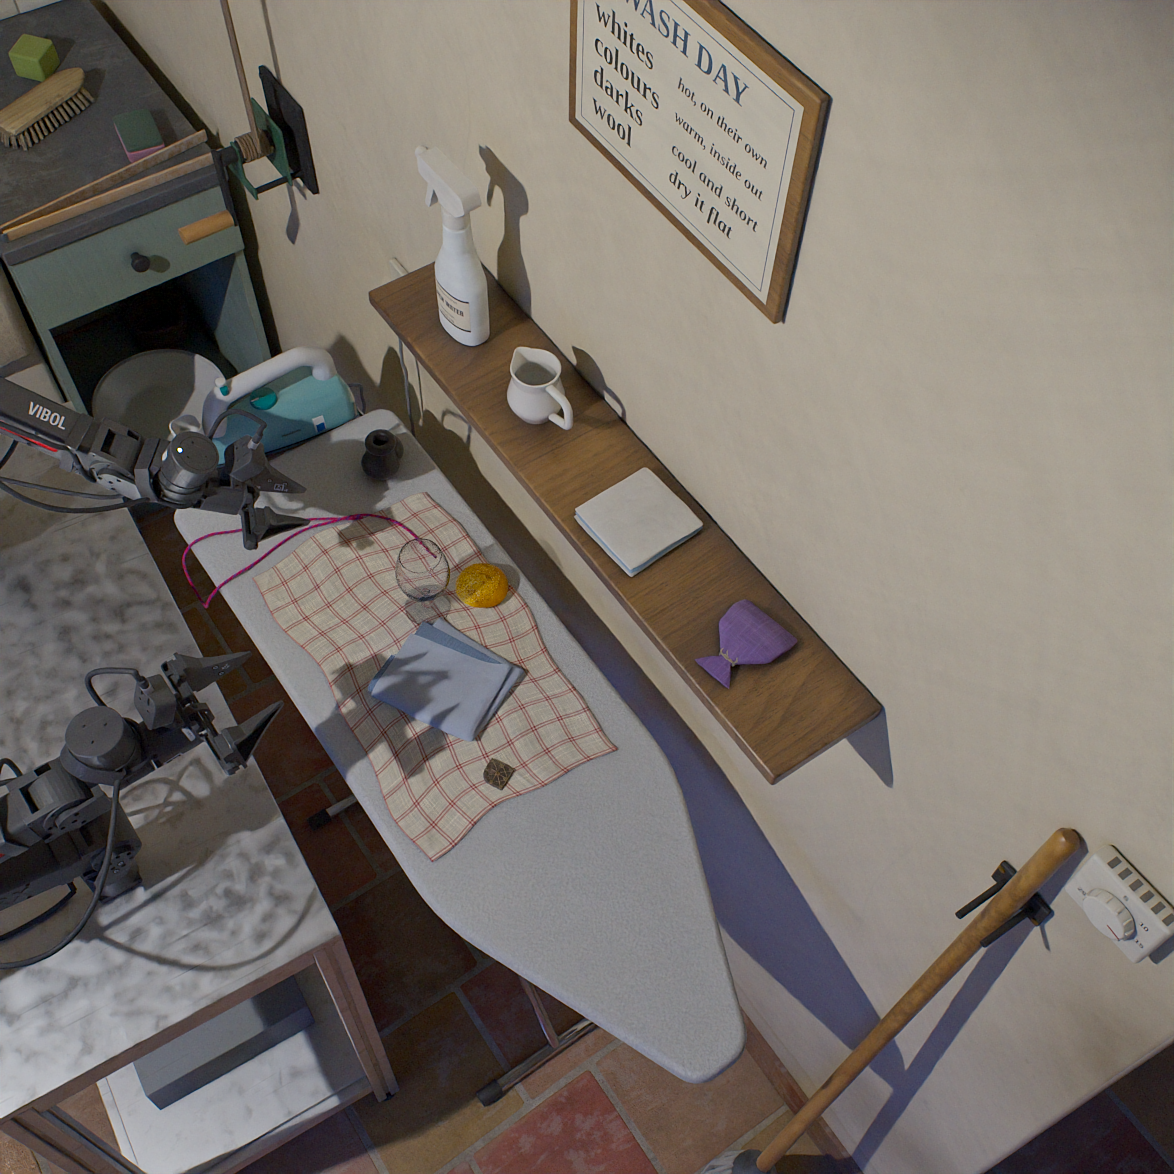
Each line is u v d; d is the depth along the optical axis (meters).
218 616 2.993
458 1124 2.449
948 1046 1.755
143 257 2.492
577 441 1.627
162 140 2.463
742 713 1.437
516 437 1.627
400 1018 2.544
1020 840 1.351
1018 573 1.140
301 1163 2.411
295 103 2.083
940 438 1.139
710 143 1.190
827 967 1.985
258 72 2.175
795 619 1.501
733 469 1.473
